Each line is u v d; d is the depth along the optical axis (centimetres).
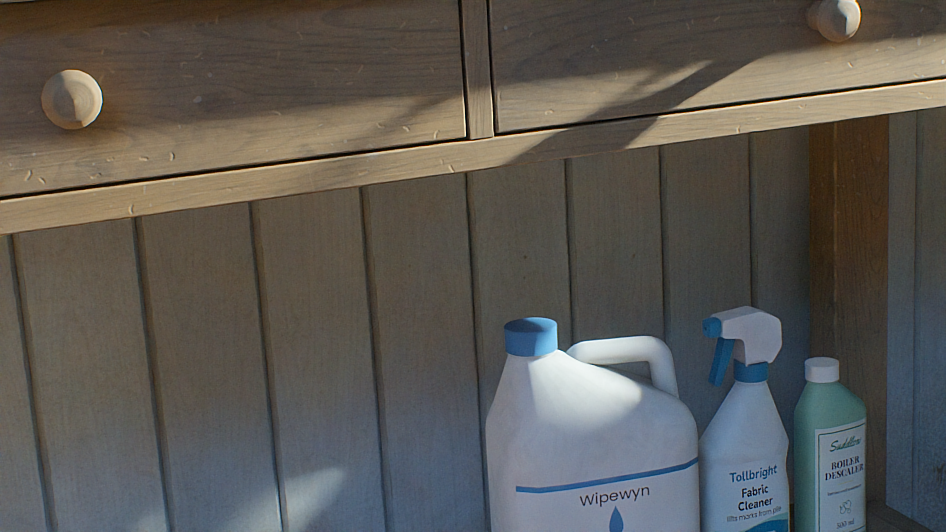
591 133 110.2
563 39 107.9
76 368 143.5
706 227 167.1
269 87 100.4
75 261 141.4
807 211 171.8
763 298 171.9
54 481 144.9
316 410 153.8
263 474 153.0
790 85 115.9
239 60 99.3
